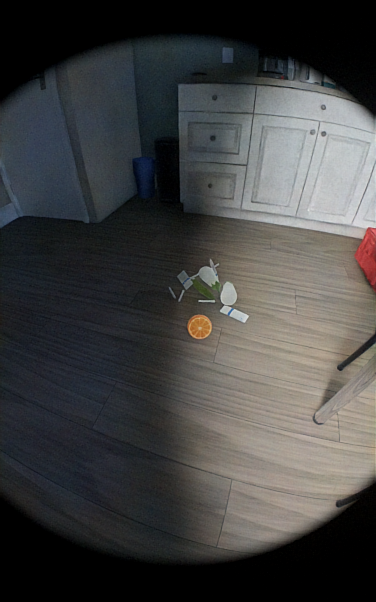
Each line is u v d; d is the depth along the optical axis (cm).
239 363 87.7
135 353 91.8
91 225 175.8
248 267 132.3
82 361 89.3
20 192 179.4
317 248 147.0
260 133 128.9
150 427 71.5
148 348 93.4
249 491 57.8
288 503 54.7
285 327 99.9
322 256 140.1
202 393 79.5
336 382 80.2
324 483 57.3
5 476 58.6
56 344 95.3
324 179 133.9
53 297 116.7
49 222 183.6
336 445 64.7
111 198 186.9
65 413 74.4
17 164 161.5
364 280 122.7
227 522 52.6
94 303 113.0
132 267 134.3
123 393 79.9
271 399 77.1
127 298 115.2
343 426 68.7
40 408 75.4
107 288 121.0
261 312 106.7
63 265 137.4
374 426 67.4
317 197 142.4
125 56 150.3
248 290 117.9
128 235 162.4
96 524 52.0
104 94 145.4
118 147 178.6
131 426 71.8
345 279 123.5
